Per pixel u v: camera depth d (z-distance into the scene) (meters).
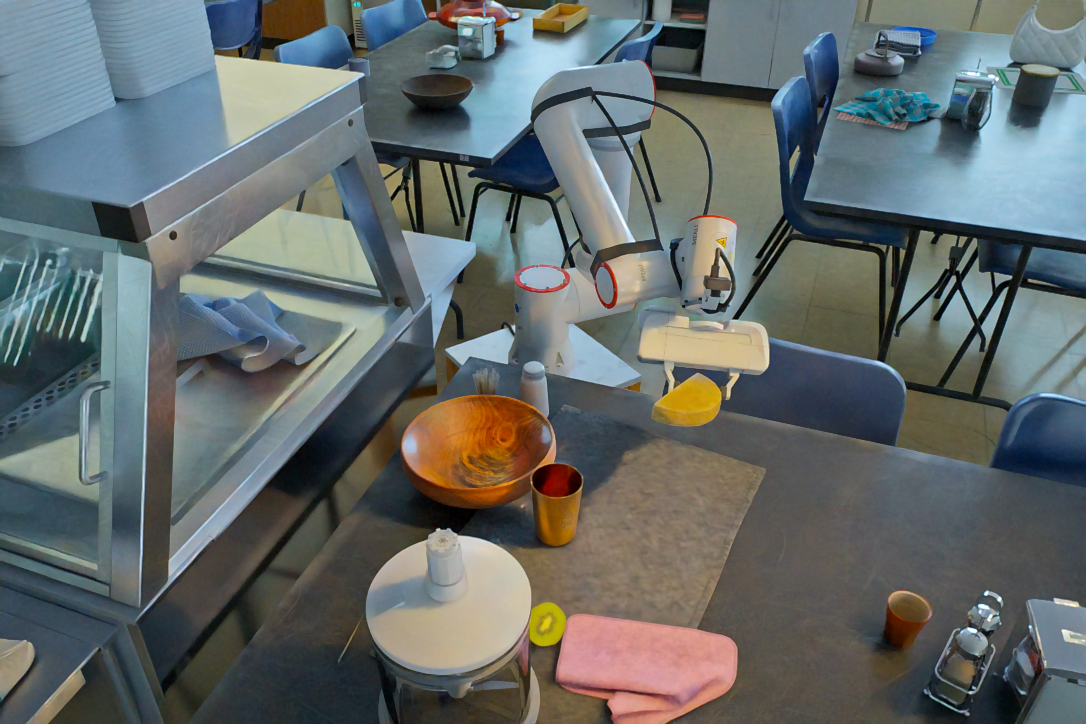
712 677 1.169
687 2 5.713
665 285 1.485
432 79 3.159
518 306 1.867
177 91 1.217
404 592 1.024
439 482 1.448
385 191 1.425
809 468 1.536
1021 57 3.518
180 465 1.277
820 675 1.192
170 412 1.040
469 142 2.805
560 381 1.745
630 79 1.648
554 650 1.219
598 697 1.158
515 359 1.943
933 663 1.209
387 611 1.009
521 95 3.189
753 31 5.178
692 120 5.154
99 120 1.121
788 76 5.242
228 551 1.205
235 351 1.479
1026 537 1.404
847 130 2.908
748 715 1.142
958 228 2.354
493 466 1.512
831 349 3.186
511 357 1.944
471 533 1.400
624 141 1.568
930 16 5.292
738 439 1.600
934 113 3.046
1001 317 2.526
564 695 1.161
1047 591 1.313
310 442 1.353
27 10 1.016
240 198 1.082
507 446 1.532
